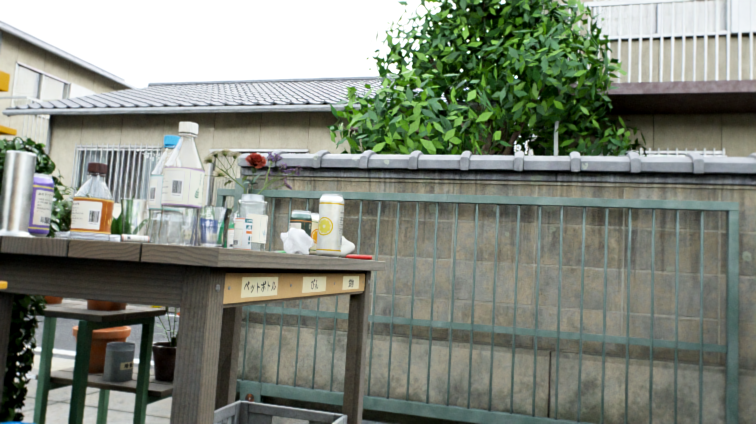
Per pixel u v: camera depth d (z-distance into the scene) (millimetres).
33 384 3302
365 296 1771
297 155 3225
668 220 2729
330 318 3115
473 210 2975
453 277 2884
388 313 3033
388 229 3082
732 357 2519
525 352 2824
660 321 2693
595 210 2819
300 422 2860
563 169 2811
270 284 1140
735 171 2614
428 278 2998
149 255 908
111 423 2655
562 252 2838
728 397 2507
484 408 2847
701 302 2585
